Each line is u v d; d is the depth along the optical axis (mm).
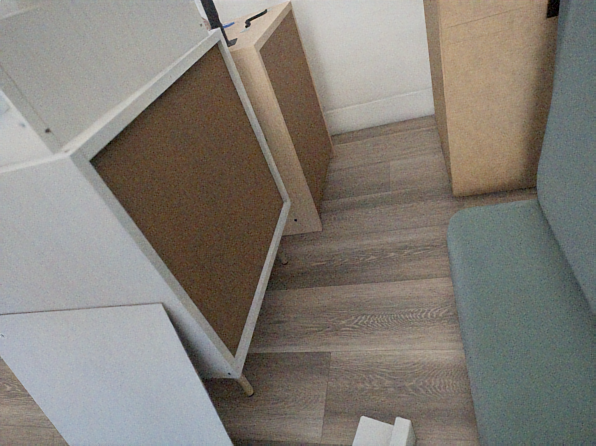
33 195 399
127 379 581
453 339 694
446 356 674
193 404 571
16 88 347
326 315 822
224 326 589
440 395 627
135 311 505
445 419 598
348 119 1412
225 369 581
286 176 947
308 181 990
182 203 529
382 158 1233
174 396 573
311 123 1094
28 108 356
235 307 628
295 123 949
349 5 1186
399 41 1229
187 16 598
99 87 432
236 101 734
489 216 637
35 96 363
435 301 766
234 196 676
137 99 456
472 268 575
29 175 381
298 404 689
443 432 585
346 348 746
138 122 467
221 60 697
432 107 1333
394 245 919
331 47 1274
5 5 688
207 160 606
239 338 627
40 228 433
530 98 797
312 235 1042
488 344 480
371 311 794
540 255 549
